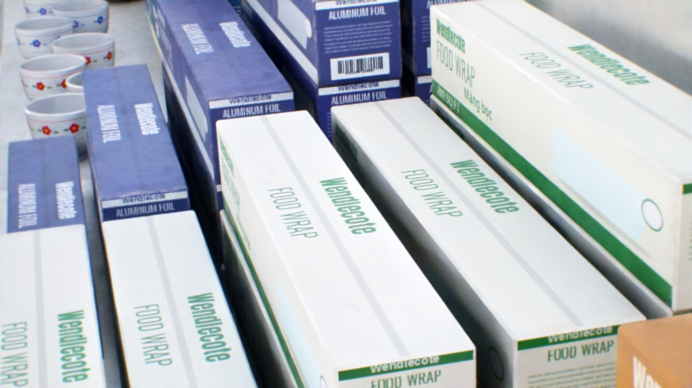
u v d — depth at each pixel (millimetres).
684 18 654
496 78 668
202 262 705
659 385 358
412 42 820
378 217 609
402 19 837
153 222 761
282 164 683
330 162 682
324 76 808
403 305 522
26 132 1286
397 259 564
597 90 594
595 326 499
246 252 694
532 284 534
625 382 380
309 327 520
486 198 625
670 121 549
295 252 576
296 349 562
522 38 686
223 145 735
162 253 718
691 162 502
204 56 892
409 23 821
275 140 719
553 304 517
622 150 530
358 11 798
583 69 627
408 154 688
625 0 719
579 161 575
